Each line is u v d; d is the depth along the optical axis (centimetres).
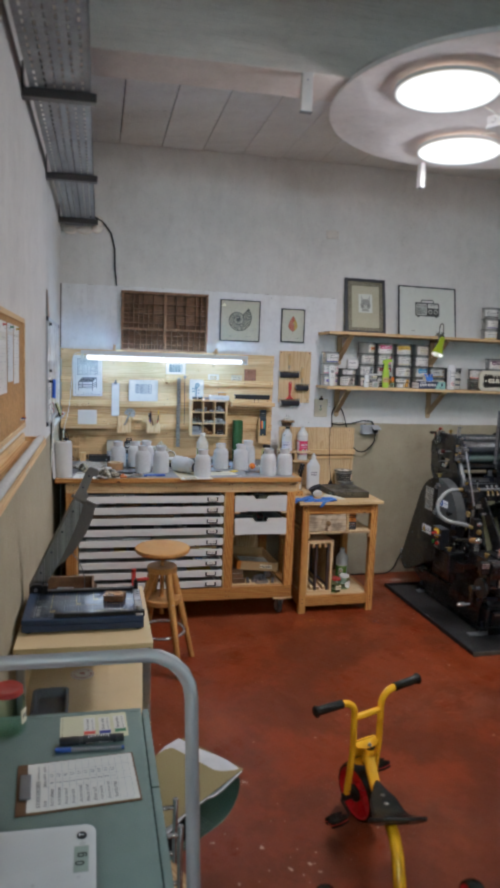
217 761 222.9
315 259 509.3
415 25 256.0
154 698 335.0
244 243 495.6
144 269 482.0
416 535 501.8
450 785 270.1
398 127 300.4
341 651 399.1
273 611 461.3
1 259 190.2
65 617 224.0
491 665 384.9
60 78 219.7
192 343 493.9
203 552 433.8
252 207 493.3
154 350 485.6
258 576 456.7
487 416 560.8
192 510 428.4
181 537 438.1
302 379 514.8
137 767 132.8
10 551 215.1
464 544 417.1
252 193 491.9
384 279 523.9
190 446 503.0
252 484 434.6
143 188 474.1
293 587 475.9
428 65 236.4
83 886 98.8
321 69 250.3
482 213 535.1
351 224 511.9
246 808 252.5
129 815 118.2
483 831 242.2
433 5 256.5
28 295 263.6
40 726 146.3
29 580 274.1
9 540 212.7
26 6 173.3
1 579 194.9
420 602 487.1
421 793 264.5
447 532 428.3
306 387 513.5
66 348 471.6
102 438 487.5
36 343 299.6
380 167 510.1
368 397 534.3
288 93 269.2
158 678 356.7
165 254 483.9
